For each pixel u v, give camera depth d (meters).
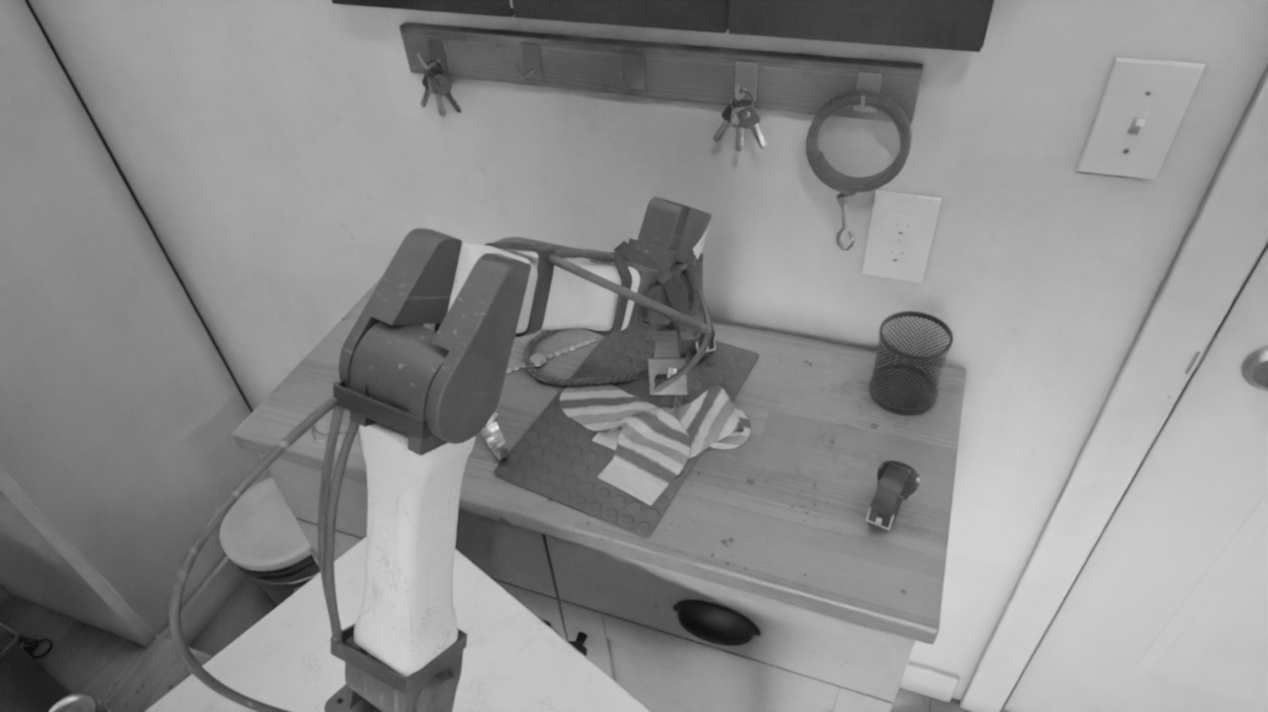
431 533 0.573
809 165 0.946
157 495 1.630
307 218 1.325
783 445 0.963
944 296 0.998
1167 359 0.930
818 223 0.993
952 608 1.401
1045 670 1.426
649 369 0.878
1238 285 0.846
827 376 1.043
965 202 0.908
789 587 0.824
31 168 1.276
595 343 1.119
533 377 1.077
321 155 1.218
